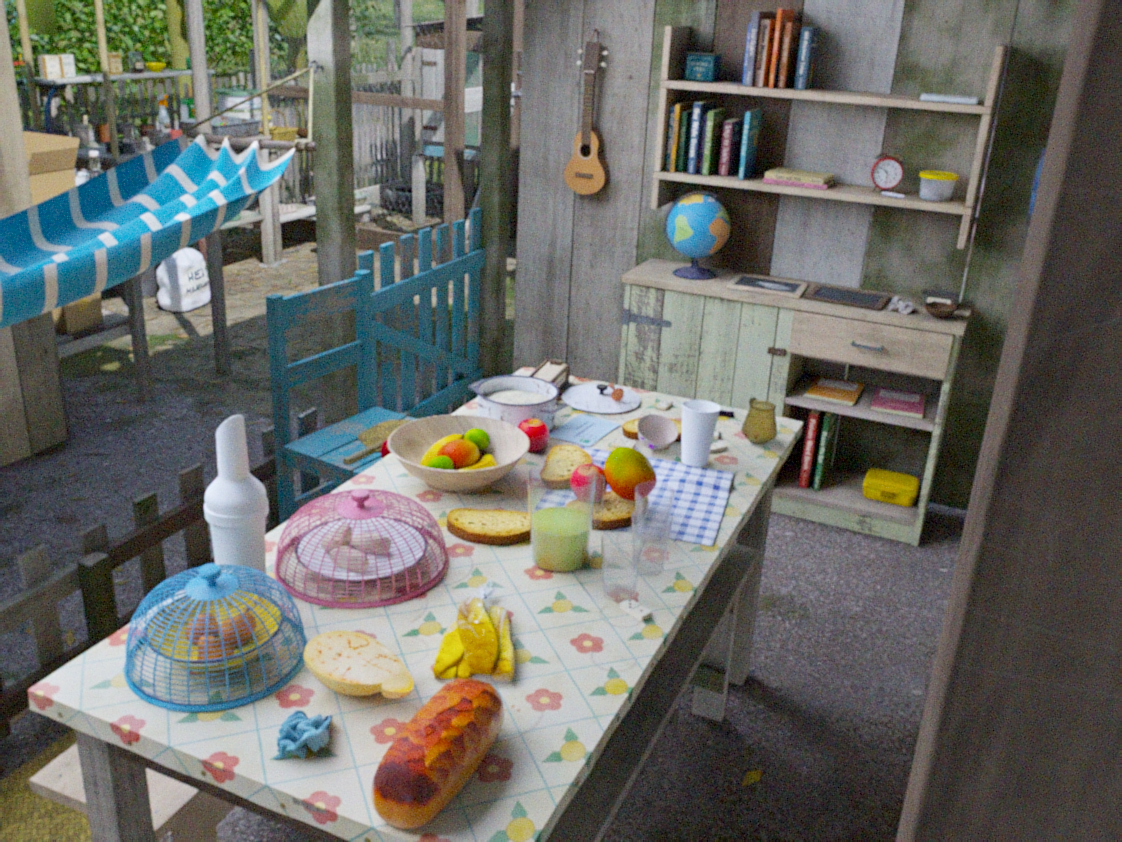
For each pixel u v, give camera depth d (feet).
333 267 10.986
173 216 8.641
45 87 18.539
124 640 5.505
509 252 24.872
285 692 5.159
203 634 5.350
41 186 13.534
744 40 12.140
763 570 11.525
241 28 62.057
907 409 11.978
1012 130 11.295
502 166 13.869
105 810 5.352
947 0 11.145
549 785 4.646
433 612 5.877
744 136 11.893
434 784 4.321
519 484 7.445
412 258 12.697
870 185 12.086
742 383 12.436
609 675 5.413
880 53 11.583
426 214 28.542
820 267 12.637
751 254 12.942
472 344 14.608
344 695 5.159
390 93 29.513
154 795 5.937
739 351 12.318
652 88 12.771
